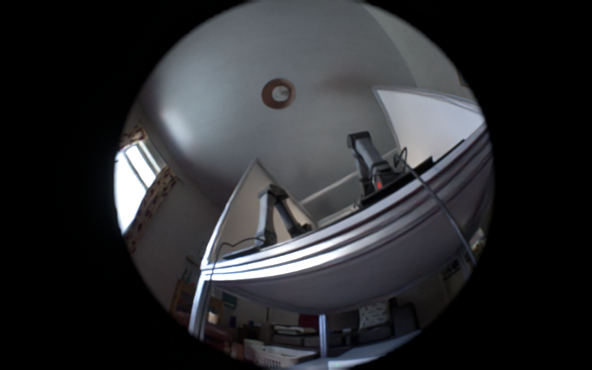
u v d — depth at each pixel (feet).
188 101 5.259
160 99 4.647
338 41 4.148
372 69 4.836
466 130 0.956
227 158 7.297
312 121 6.415
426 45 2.122
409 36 2.466
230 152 7.120
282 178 8.012
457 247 1.615
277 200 2.459
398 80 4.941
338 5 2.720
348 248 0.765
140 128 4.085
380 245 0.744
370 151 1.586
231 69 4.750
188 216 6.574
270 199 2.234
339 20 3.370
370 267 1.224
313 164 7.587
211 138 6.614
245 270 1.106
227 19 2.839
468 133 0.937
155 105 4.747
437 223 0.928
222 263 1.295
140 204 3.619
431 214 0.631
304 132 6.698
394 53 4.082
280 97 5.773
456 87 2.299
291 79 5.318
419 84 4.609
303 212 5.607
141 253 2.731
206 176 7.868
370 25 3.306
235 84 5.228
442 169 0.627
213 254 1.778
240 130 6.522
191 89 4.911
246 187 3.528
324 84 5.452
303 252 0.929
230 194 8.596
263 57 4.605
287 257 0.969
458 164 0.562
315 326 3.973
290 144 7.009
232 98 5.603
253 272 1.016
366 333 2.134
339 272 1.226
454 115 1.077
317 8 2.951
